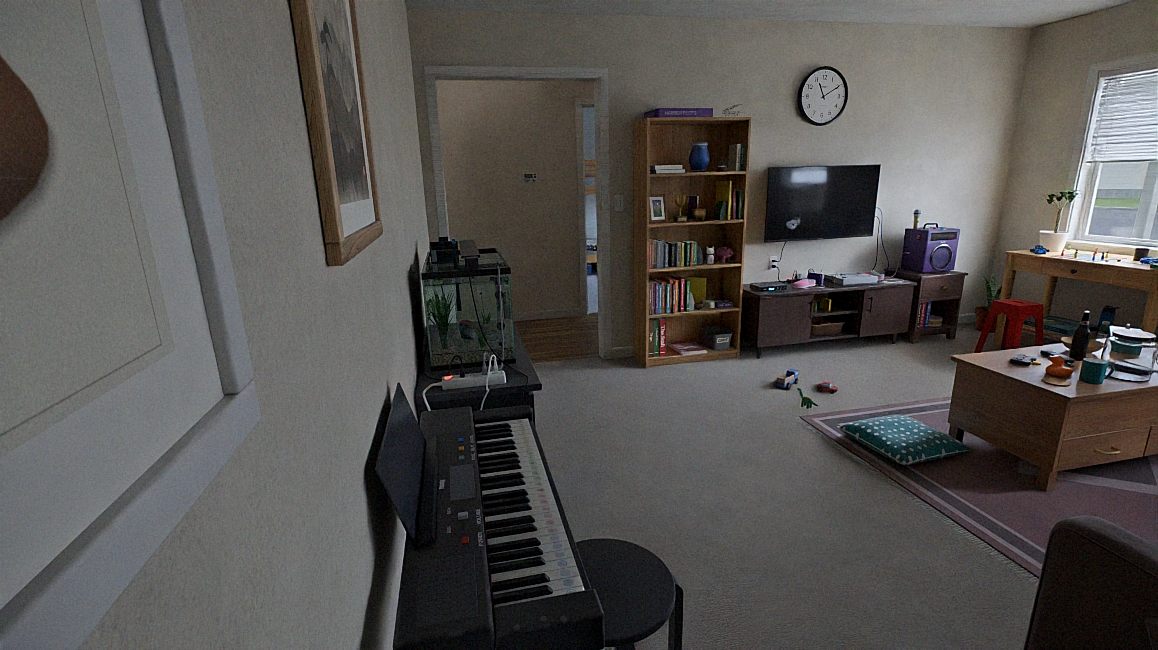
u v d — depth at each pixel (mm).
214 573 362
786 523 2222
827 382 3535
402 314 1666
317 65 695
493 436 1383
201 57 409
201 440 314
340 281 827
